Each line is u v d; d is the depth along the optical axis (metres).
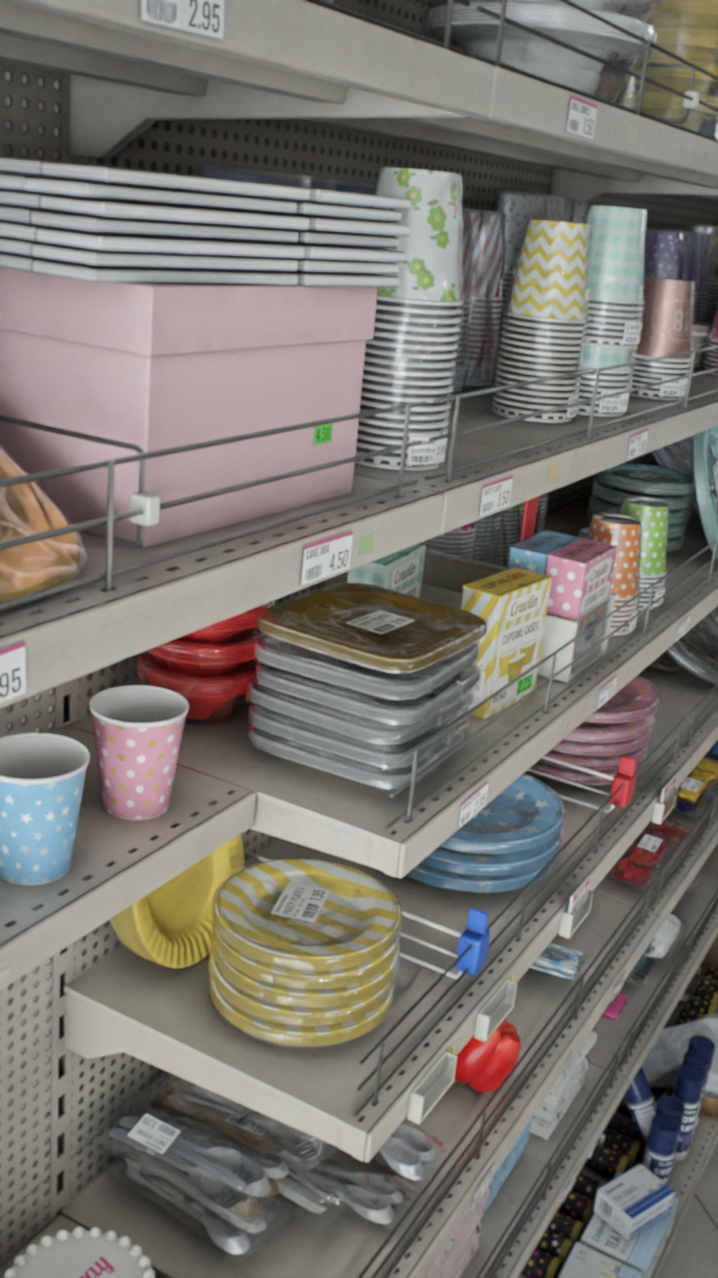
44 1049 1.217
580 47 1.090
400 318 0.896
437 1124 1.488
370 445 0.934
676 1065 2.543
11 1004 1.155
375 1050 1.169
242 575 0.671
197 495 0.651
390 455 0.933
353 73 0.647
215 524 0.723
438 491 0.879
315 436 0.790
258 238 0.691
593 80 1.125
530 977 1.794
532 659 1.278
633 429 1.232
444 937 1.362
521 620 1.231
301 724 1.063
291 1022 1.137
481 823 1.489
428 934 1.365
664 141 1.097
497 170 1.616
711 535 1.827
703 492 1.799
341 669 1.026
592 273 1.254
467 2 0.771
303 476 0.790
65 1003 1.228
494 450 1.052
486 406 1.290
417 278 0.891
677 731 1.986
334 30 0.623
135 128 0.925
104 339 0.648
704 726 2.021
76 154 0.956
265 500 0.761
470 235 1.328
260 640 1.075
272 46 0.583
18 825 0.843
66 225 0.614
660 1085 2.567
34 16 0.587
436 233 0.887
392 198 0.771
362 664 1.001
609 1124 2.481
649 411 1.322
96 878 0.882
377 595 1.150
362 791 1.051
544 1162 1.887
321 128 1.246
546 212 1.522
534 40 1.080
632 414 1.279
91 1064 1.296
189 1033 1.168
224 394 0.700
